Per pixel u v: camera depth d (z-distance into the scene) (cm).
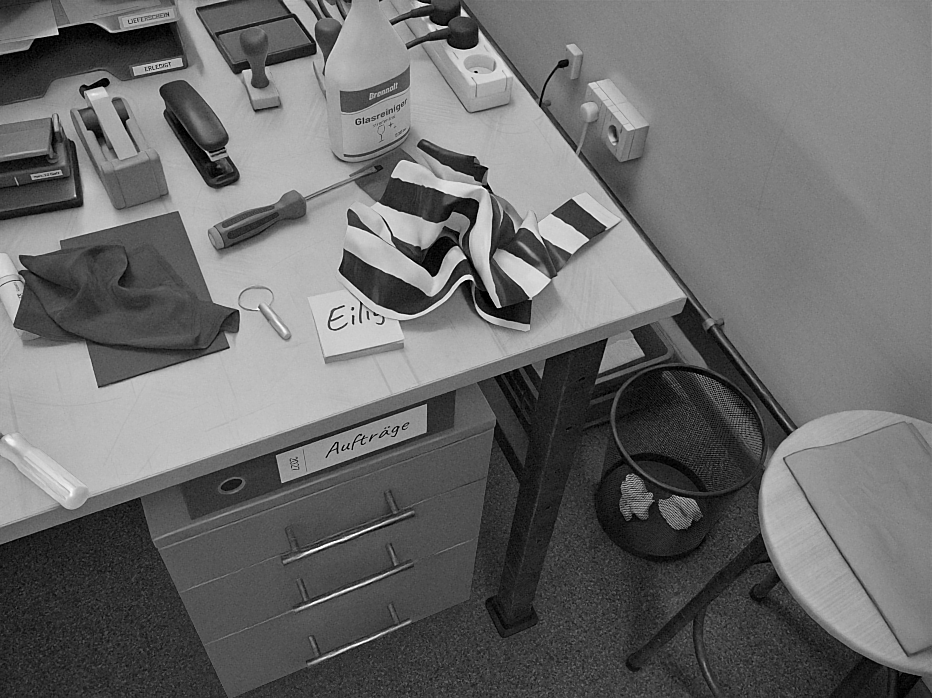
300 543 115.4
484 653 155.3
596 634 158.4
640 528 158.8
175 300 86.8
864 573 99.7
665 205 178.7
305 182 100.9
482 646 156.0
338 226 97.0
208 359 85.4
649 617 160.8
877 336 136.3
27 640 152.3
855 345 141.3
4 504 75.3
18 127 95.4
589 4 182.1
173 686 149.1
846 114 128.8
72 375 83.5
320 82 109.8
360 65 93.9
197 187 99.4
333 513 113.2
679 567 167.0
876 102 123.3
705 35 152.0
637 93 175.9
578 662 155.3
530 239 90.8
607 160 194.1
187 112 98.1
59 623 154.3
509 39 219.7
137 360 84.5
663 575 165.9
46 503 75.6
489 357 87.4
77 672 149.6
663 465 179.6
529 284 88.7
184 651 152.7
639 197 186.7
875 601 98.1
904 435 111.9
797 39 133.1
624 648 157.2
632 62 174.2
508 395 183.3
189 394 82.9
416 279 88.8
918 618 96.4
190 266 91.9
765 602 163.8
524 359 89.2
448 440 111.7
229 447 79.8
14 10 105.9
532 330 89.8
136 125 99.3
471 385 115.5
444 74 112.9
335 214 98.1
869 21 120.3
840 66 127.2
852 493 106.0
